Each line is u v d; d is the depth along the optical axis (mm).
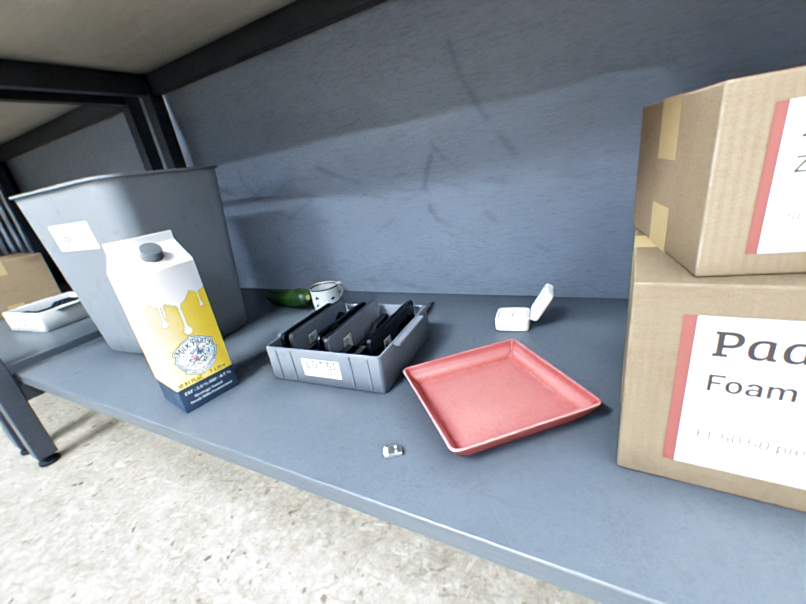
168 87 989
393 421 472
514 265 826
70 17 664
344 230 1006
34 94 905
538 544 300
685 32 561
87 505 735
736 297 258
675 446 320
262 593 523
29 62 812
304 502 659
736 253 262
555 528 310
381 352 552
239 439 486
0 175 1695
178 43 851
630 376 317
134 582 569
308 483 408
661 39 576
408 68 765
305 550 574
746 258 262
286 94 922
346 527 600
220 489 719
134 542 636
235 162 1091
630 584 264
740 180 245
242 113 1008
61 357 881
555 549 294
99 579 582
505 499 343
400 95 794
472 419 439
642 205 406
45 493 786
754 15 523
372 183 909
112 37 768
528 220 774
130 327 773
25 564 629
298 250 1115
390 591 499
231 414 544
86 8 644
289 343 616
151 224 667
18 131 1397
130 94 987
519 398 462
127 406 614
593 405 397
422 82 763
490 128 738
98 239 667
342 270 1066
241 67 951
